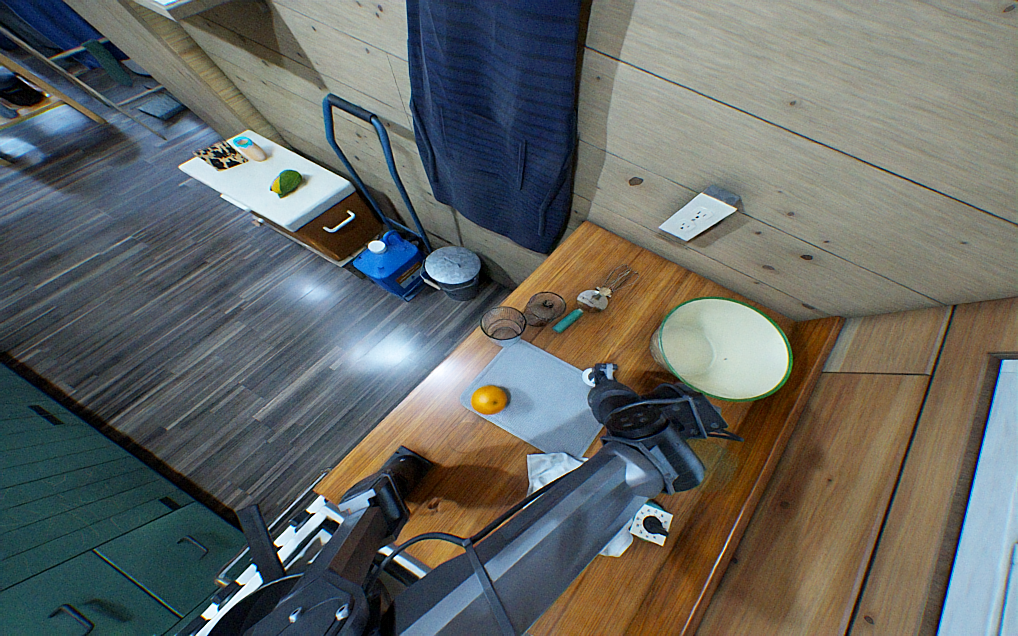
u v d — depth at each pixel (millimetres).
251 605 386
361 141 917
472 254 1181
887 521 325
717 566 409
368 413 1322
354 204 1144
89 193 1601
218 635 356
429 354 1431
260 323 1425
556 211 641
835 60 279
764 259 535
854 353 500
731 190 448
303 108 915
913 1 232
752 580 380
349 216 1170
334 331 1437
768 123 350
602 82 403
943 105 271
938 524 296
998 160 284
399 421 516
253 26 676
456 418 524
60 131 1725
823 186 380
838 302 538
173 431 1245
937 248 378
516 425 523
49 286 1415
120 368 1314
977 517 290
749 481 460
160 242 1532
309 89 798
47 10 1289
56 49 1464
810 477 414
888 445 373
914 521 310
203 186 1665
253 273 1510
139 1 512
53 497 867
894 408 397
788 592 345
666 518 467
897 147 312
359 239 1321
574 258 654
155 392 1291
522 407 534
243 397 1308
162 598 784
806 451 444
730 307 531
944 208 338
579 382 557
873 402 422
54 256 1467
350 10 504
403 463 455
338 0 498
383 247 1100
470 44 387
